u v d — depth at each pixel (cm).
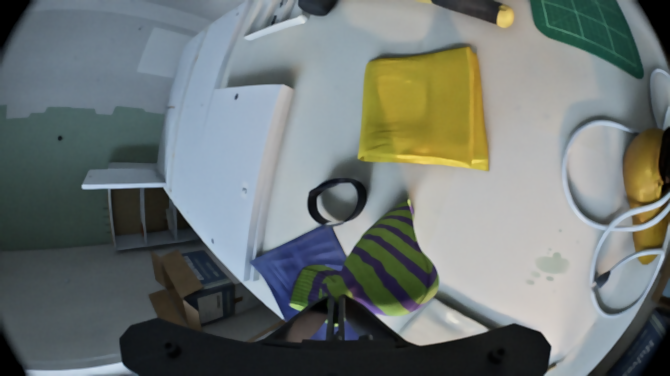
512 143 16.8
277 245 36.3
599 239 10.6
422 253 13.2
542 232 15.1
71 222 103.6
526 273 15.8
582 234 12.1
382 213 25.3
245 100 35.9
